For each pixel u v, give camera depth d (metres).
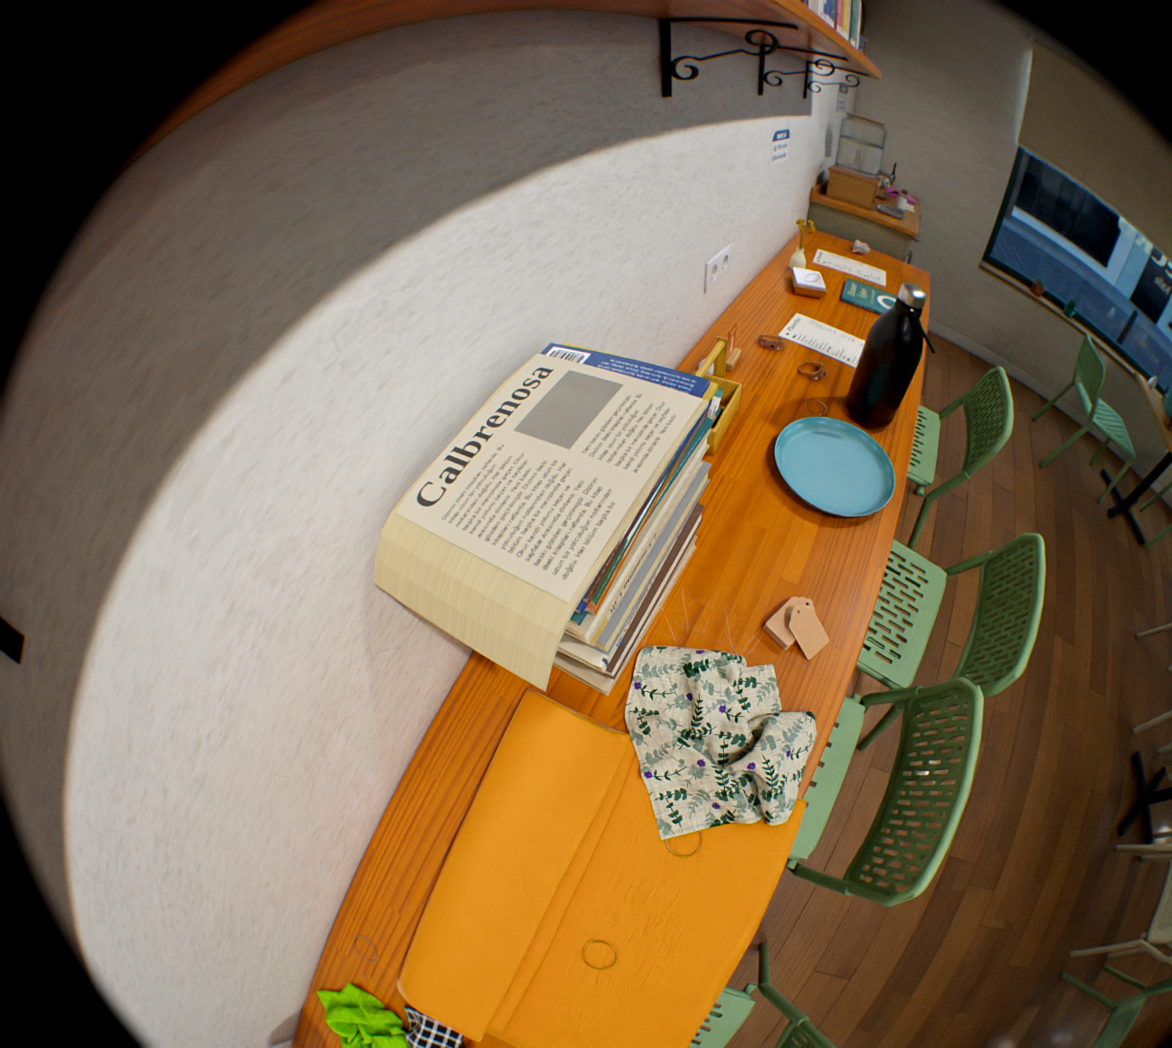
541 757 0.607
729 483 0.835
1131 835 1.019
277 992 0.339
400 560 0.401
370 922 0.516
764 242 1.105
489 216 0.332
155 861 0.172
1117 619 1.466
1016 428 1.949
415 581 0.399
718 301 1.019
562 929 0.535
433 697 0.654
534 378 0.477
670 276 0.739
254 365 0.211
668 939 0.529
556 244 0.444
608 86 0.300
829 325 1.063
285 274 0.190
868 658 1.003
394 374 0.353
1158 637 1.404
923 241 1.783
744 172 0.741
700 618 0.730
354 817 0.532
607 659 0.551
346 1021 0.386
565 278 0.498
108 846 0.110
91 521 0.112
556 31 0.176
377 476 0.395
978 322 2.019
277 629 0.334
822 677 0.686
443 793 0.620
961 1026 0.825
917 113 1.034
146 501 0.161
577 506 0.402
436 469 0.427
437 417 0.437
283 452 0.277
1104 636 1.437
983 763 1.281
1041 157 0.774
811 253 1.278
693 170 0.580
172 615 0.210
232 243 0.130
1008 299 1.745
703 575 0.760
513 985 0.486
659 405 0.452
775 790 0.579
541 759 0.606
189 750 0.239
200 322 0.145
